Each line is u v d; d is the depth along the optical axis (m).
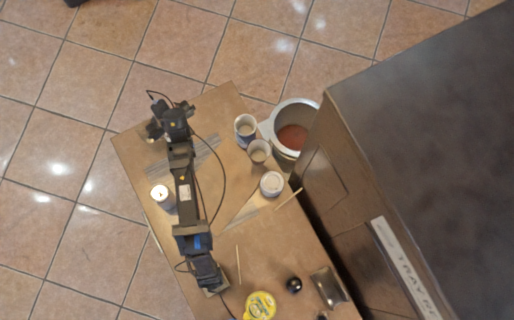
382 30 2.576
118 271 2.328
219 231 1.493
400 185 0.819
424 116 0.844
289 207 1.512
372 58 2.543
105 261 2.339
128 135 1.567
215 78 2.529
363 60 2.540
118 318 2.283
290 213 1.508
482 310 0.775
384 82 0.858
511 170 0.822
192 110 1.297
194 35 2.581
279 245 1.488
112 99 2.511
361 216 1.014
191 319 2.278
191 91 2.515
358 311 1.553
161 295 2.302
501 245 0.797
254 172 1.511
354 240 1.166
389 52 2.547
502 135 0.835
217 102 1.587
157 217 1.511
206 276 1.289
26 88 2.530
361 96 0.853
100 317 2.285
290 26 2.585
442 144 0.833
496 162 0.826
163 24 2.597
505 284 0.783
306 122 2.080
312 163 1.195
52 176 2.429
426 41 0.874
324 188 1.201
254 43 2.567
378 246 0.995
